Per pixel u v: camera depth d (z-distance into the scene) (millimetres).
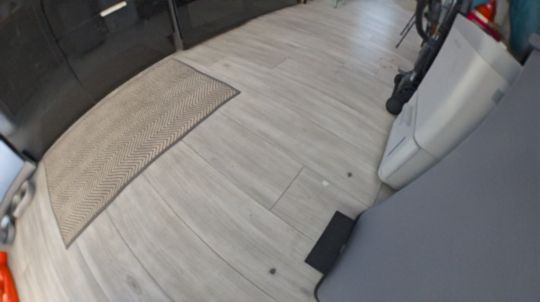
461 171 164
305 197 554
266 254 458
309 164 621
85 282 335
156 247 449
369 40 1278
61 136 669
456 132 290
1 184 300
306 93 830
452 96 268
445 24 413
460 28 259
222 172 598
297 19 1433
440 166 225
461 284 72
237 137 679
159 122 710
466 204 127
